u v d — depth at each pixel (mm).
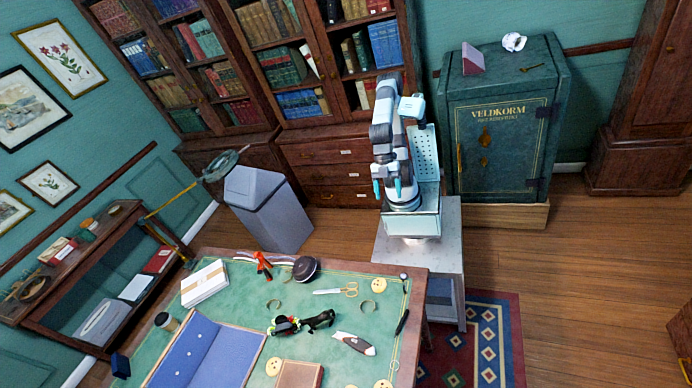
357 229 2505
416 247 1428
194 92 2379
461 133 1692
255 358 1135
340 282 1276
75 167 2206
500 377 1496
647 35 1475
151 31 2081
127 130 2530
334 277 1304
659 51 1447
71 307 2188
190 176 3082
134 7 1985
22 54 1948
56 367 2111
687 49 1403
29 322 1740
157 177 2767
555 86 1376
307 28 1753
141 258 2639
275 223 2245
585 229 1925
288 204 2323
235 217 3134
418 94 1080
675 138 1693
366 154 2138
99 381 2173
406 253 1421
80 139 2233
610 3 1550
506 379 1483
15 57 1919
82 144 2244
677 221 1793
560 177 2279
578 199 2097
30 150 1985
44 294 1783
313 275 1345
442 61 1993
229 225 3065
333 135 2096
